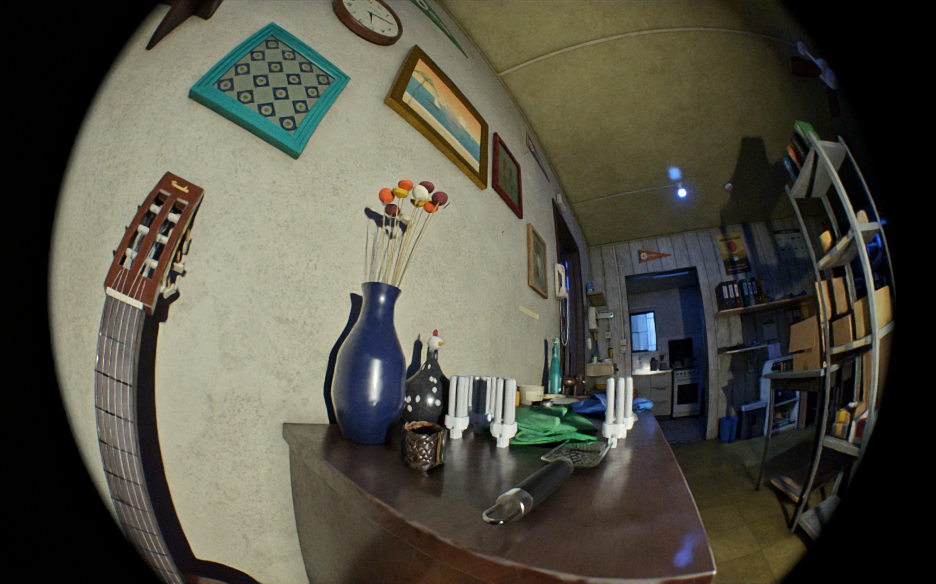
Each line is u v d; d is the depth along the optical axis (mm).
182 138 162
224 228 245
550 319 1387
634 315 4597
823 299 340
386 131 524
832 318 315
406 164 576
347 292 421
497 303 879
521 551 100
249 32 193
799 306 1383
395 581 127
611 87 1215
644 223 2650
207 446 175
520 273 1087
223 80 187
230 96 209
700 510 720
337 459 214
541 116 1571
